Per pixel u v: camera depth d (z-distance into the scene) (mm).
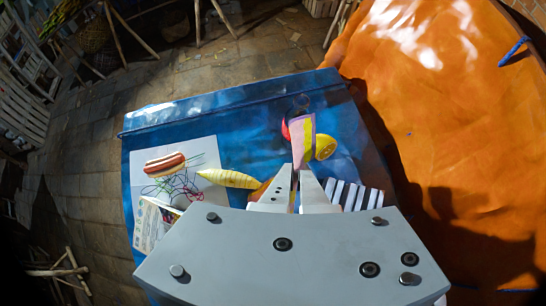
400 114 430
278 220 74
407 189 402
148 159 378
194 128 441
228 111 476
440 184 298
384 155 502
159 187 346
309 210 92
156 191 339
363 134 466
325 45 1704
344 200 348
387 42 409
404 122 419
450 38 249
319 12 1974
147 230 240
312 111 493
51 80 1195
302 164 153
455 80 244
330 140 391
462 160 259
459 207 225
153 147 398
